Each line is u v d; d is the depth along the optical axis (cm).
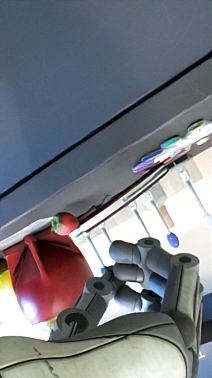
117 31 23.0
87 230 35.9
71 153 24.5
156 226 59.3
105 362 13.8
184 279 19.4
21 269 40.9
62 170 24.9
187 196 57.0
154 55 22.3
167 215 53.0
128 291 24.7
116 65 23.3
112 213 35.2
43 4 24.9
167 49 22.0
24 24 25.6
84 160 24.2
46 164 26.1
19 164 26.6
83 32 23.9
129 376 14.0
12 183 27.0
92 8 23.6
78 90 24.4
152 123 22.3
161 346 14.9
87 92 24.2
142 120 22.5
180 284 18.9
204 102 21.4
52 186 25.3
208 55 21.4
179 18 21.5
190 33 21.4
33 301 37.9
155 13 22.0
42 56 25.2
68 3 24.2
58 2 24.4
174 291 18.3
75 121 24.7
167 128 23.2
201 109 22.9
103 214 35.3
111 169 27.2
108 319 63.9
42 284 37.8
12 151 26.8
